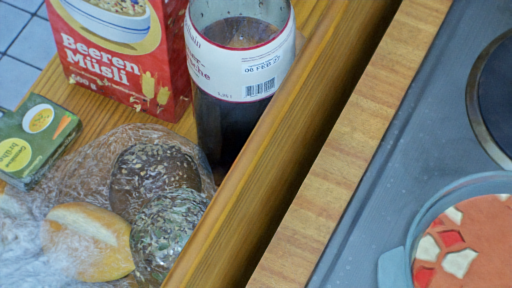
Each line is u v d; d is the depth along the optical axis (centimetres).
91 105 105.5
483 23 101.7
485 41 100.7
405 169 94.0
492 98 96.5
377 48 100.6
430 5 103.1
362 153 95.1
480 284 82.7
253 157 80.2
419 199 92.5
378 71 99.4
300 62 84.3
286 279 89.1
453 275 83.0
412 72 99.4
